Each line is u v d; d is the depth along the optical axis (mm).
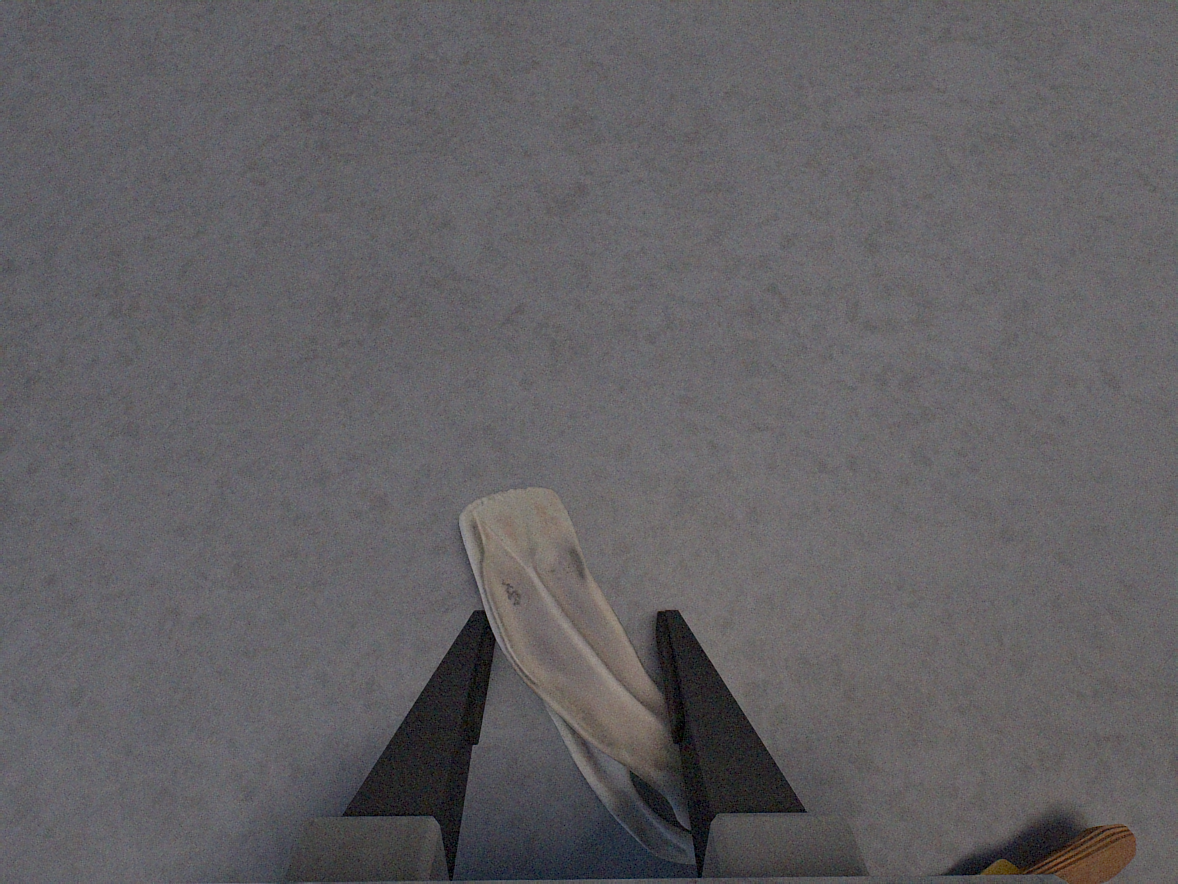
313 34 234
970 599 161
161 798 146
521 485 172
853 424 178
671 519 169
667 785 126
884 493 171
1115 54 229
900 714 152
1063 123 218
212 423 179
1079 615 160
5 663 156
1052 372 184
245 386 183
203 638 158
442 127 218
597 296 193
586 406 180
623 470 173
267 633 158
